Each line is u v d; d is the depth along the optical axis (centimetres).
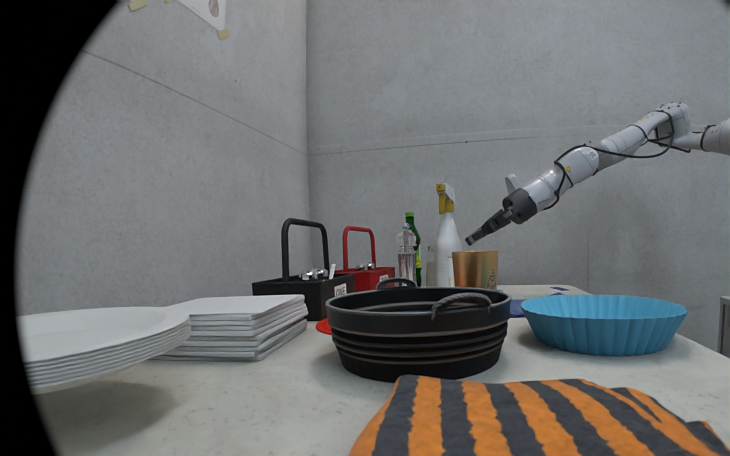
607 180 112.8
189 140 74.1
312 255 132.2
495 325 33.3
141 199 62.5
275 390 30.9
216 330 39.2
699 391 26.5
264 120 102.5
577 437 18.2
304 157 127.2
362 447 17.2
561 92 113.0
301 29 122.4
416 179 123.4
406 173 123.8
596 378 31.3
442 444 18.2
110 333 27.7
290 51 115.6
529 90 114.7
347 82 124.9
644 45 106.9
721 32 101.2
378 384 32.0
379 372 32.3
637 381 29.9
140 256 62.4
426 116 121.1
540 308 51.5
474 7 115.3
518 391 25.3
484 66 116.5
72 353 16.6
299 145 123.6
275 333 44.4
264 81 101.6
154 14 60.7
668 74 106.4
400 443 17.7
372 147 125.2
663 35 105.4
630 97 109.3
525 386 27.1
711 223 107.9
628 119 110.0
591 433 18.5
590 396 23.5
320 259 131.8
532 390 25.6
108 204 55.6
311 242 131.9
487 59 116.1
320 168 129.1
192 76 73.6
